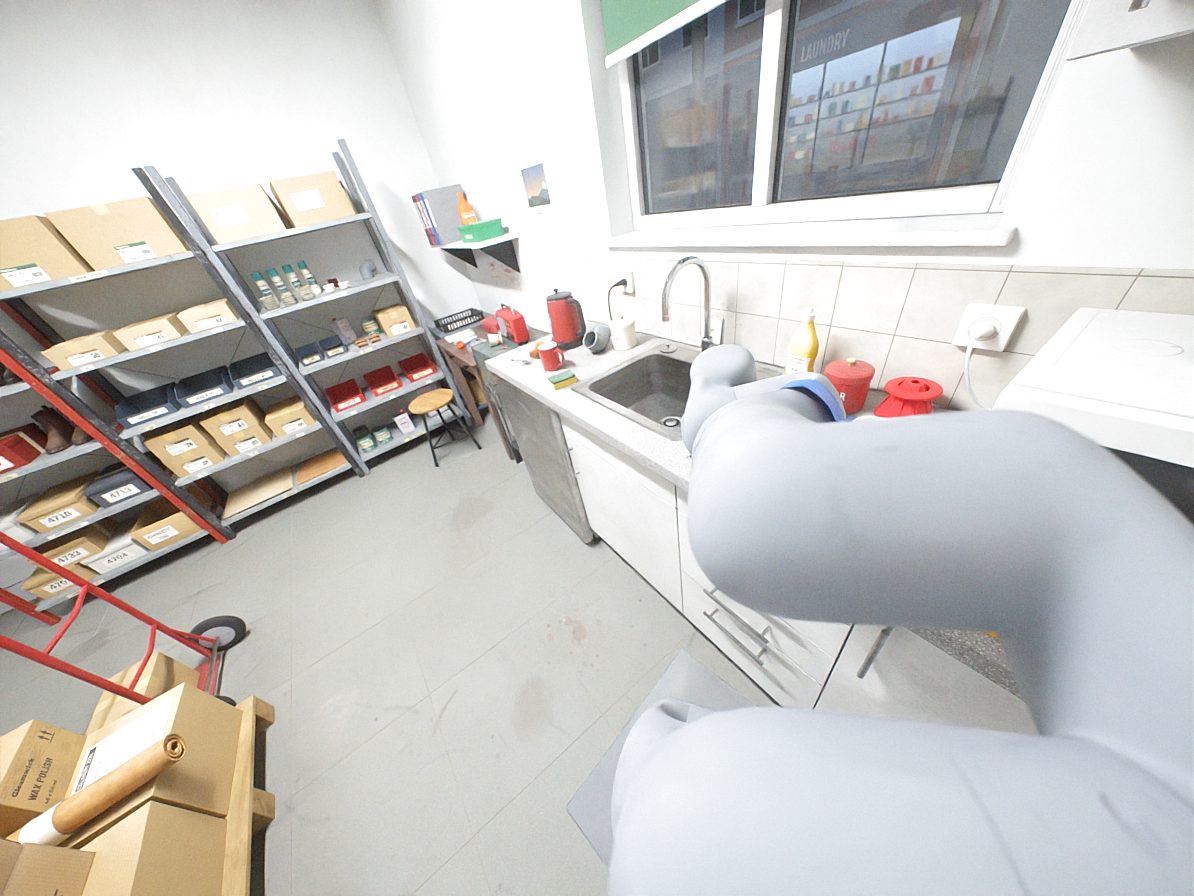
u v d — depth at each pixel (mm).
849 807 92
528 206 1928
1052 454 114
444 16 1741
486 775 1226
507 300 2740
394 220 2683
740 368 415
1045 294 690
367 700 1494
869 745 106
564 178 1610
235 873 1052
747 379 421
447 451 2924
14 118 1726
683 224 1388
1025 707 520
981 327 751
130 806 993
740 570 142
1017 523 111
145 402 2285
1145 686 96
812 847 88
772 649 990
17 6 1629
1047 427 121
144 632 2006
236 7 1948
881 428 139
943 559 117
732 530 141
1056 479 110
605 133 1370
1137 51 525
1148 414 420
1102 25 388
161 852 950
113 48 1797
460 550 2053
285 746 1414
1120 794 87
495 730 1325
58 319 2022
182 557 2472
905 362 919
